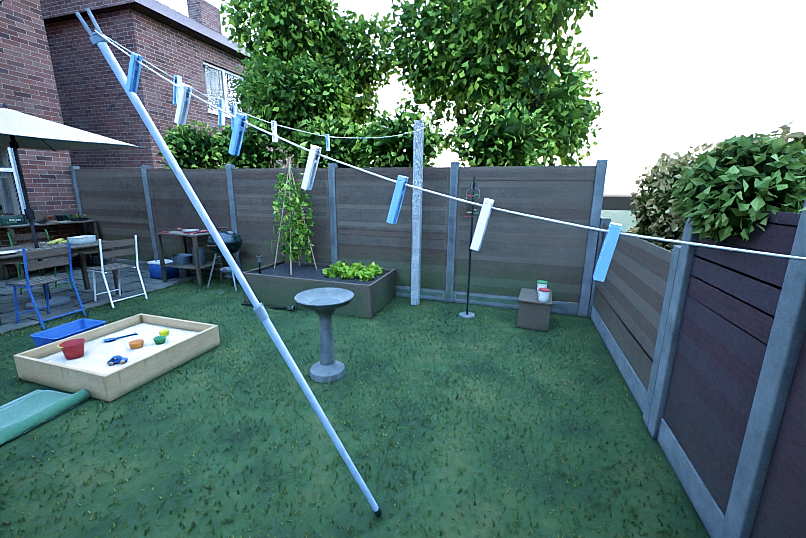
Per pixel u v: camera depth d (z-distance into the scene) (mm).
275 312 4368
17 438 2187
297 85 5998
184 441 2164
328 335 2830
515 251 4404
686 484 1831
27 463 1993
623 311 3081
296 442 2147
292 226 5054
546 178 4130
